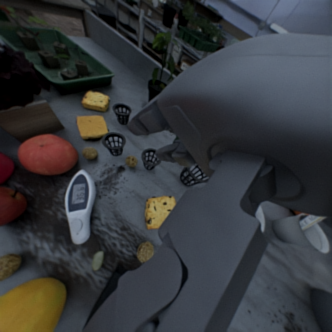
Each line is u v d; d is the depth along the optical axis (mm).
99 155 295
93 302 174
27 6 806
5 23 292
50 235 194
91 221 222
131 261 210
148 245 210
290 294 274
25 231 188
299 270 314
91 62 458
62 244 193
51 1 842
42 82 236
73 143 289
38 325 115
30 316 115
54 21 2261
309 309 270
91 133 297
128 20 2946
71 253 192
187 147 79
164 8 734
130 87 499
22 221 191
